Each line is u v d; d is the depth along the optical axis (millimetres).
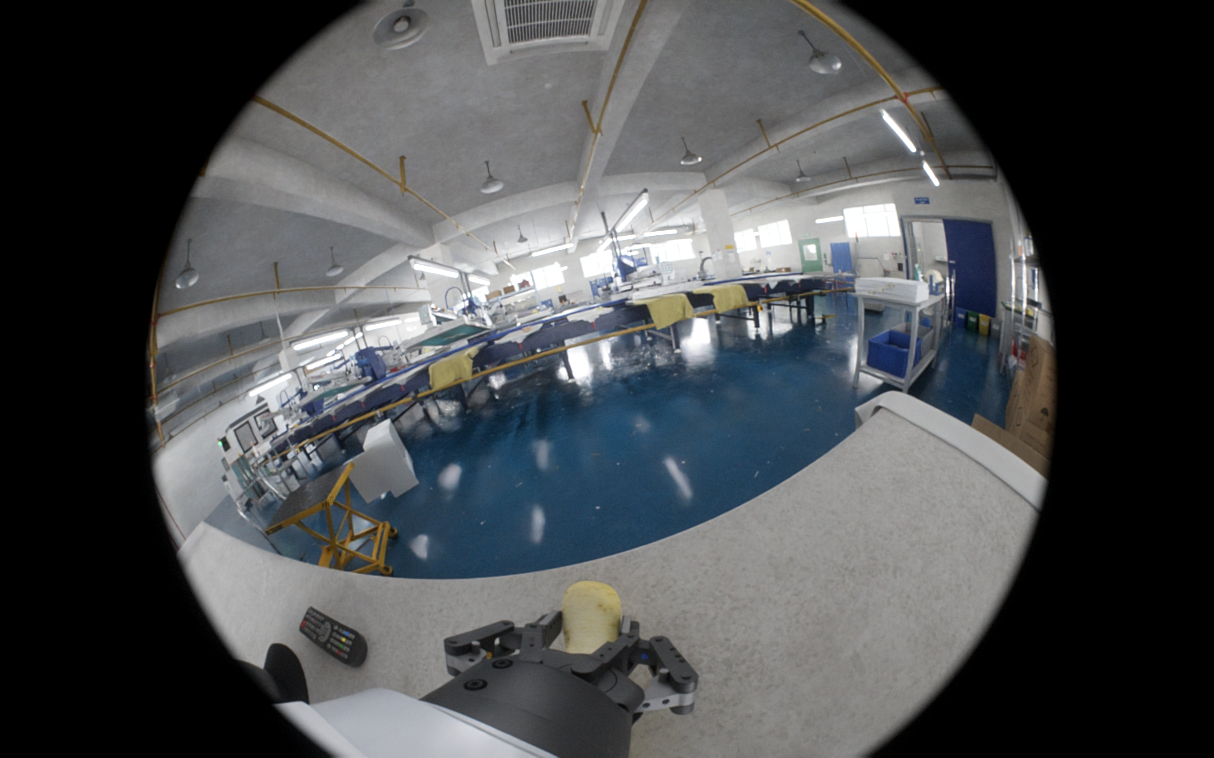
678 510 1145
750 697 67
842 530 160
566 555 1039
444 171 2788
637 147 3705
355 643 93
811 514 197
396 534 1201
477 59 838
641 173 5041
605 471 1578
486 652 88
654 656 95
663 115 2572
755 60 891
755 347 2979
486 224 4936
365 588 186
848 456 237
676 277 8565
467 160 2772
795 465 1126
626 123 2794
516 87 1496
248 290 1360
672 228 12572
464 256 6899
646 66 1122
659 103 2229
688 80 1612
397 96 823
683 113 2484
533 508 1386
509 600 198
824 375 1848
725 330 4099
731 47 788
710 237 6192
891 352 1094
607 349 4693
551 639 126
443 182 3105
